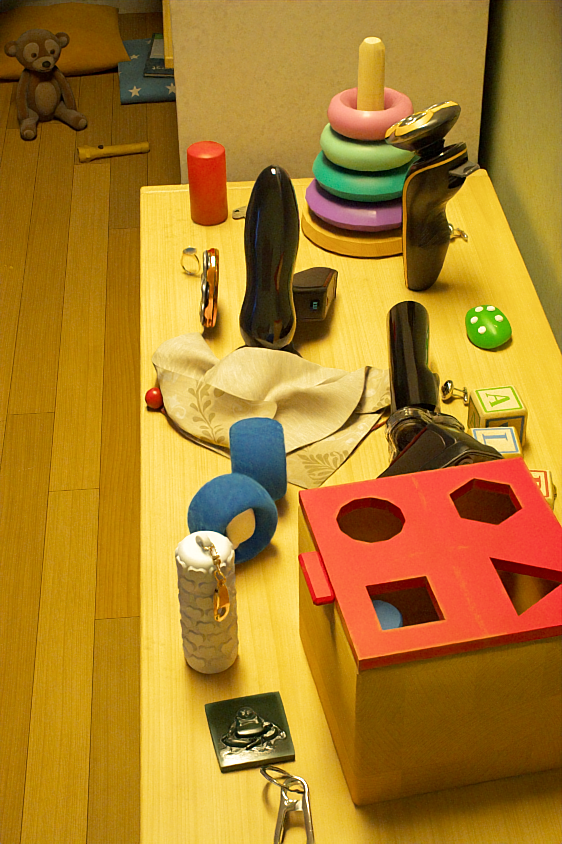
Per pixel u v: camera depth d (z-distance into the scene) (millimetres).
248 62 1369
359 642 746
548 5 1210
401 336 1087
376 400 1100
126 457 2417
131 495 2338
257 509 953
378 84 1232
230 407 1072
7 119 3448
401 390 1040
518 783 820
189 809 809
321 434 1072
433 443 961
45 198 3136
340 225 1272
